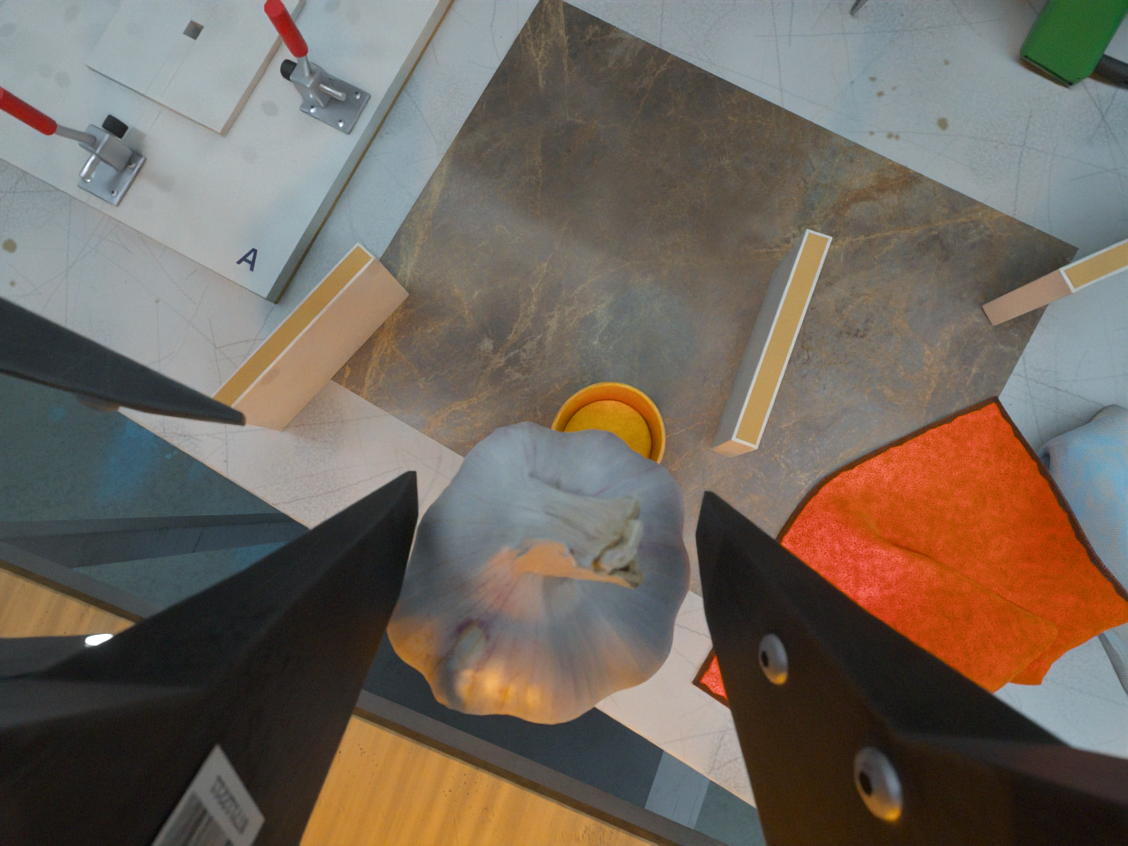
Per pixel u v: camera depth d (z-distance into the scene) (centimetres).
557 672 9.8
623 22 46.0
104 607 46.0
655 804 109.5
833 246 43.0
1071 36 40.2
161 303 45.4
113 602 47.8
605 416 41.7
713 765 39.5
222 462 43.7
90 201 44.9
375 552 9.1
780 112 44.4
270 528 94.0
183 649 6.2
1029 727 6.0
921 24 44.7
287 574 7.6
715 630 10.0
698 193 44.0
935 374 41.6
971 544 39.8
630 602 10.2
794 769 7.6
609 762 101.2
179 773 5.5
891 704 6.1
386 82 44.8
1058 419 40.9
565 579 10.0
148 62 45.3
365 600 9.0
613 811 44.1
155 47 45.4
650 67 45.4
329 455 43.3
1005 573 39.4
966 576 39.6
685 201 44.0
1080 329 41.5
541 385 43.0
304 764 7.9
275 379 38.3
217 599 7.0
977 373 41.4
